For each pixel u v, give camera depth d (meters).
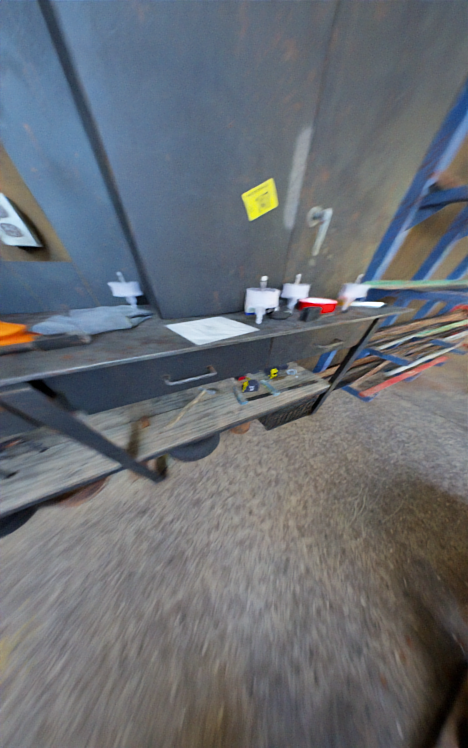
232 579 0.579
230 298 0.493
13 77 0.300
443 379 1.638
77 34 0.191
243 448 0.995
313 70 0.278
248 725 0.395
